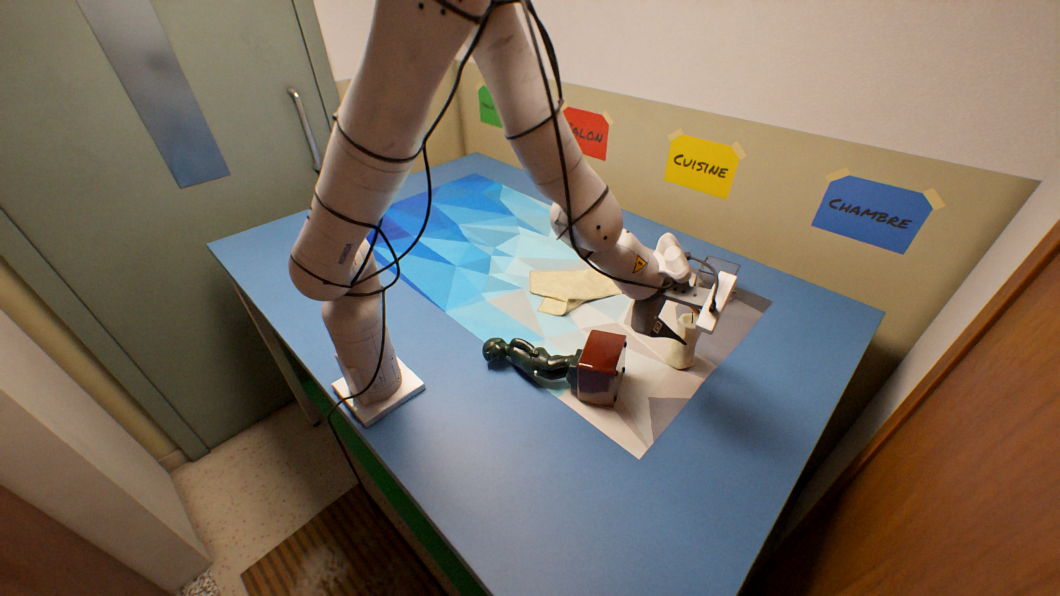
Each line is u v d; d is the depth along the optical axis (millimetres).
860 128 985
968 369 600
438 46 385
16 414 880
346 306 684
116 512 1109
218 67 1231
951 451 503
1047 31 748
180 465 1666
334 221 530
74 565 968
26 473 935
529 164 494
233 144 1336
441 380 856
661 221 1465
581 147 1551
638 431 763
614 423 776
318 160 1495
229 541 1455
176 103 1197
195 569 1362
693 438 753
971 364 600
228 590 1343
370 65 403
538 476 699
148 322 1374
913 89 896
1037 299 512
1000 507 354
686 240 1267
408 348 925
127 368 1379
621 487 685
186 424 1595
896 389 1025
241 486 1604
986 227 917
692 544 619
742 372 870
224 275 1478
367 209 519
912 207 986
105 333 1298
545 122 460
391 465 715
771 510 656
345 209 514
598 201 527
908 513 521
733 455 727
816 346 927
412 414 794
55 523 1001
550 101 406
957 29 817
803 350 918
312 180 1557
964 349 643
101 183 1157
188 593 1337
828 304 1036
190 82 1201
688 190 1345
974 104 847
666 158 1346
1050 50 755
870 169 1007
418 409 802
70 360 1287
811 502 1256
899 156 960
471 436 757
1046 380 394
